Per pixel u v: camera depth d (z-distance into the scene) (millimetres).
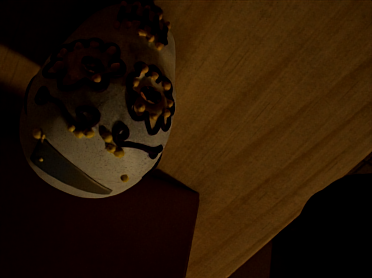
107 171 265
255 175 366
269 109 329
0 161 349
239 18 293
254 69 312
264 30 295
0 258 312
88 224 343
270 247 1795
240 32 298
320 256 101
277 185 369
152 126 263
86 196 283
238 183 373
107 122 253
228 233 408
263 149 350
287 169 358
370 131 328
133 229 351
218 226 405
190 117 342
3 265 310
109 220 349
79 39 269
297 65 306
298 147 345
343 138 335
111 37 272
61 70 257
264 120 335
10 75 342
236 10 290
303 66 306
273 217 390
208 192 383
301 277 60
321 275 57
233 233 408
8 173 345
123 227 349
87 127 252
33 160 270
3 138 359
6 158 351
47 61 275
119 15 280
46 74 261
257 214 390
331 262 59
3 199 334
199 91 328
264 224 396
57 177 270
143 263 339
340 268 56
